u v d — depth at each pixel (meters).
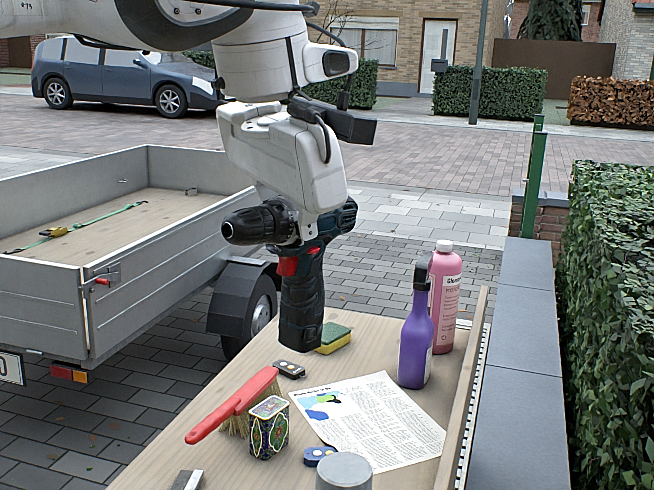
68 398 2.607
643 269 1.862
